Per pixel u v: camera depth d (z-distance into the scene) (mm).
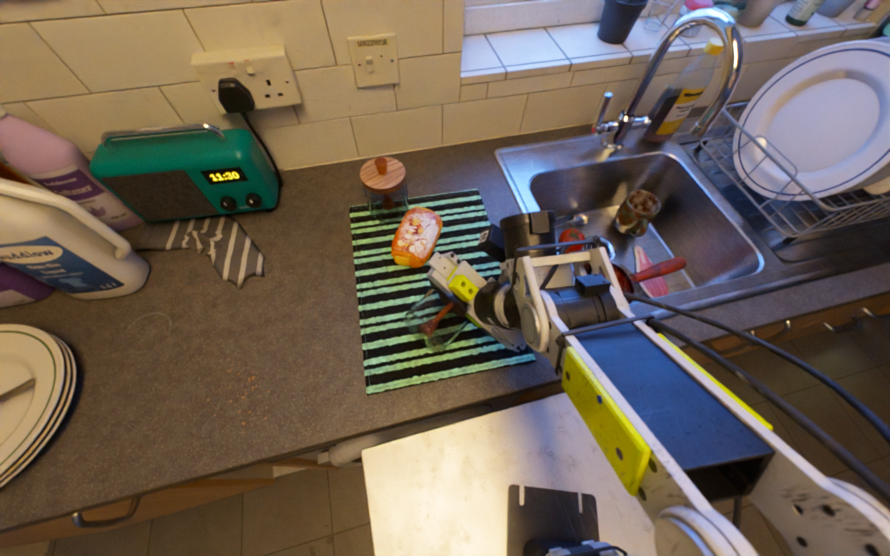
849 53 590
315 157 773
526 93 773
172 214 659
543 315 276
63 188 583
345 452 775
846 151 618
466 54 742
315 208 727
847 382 1500
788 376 1507
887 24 863
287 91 605
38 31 488
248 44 563
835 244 719
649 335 243
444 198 745
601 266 304
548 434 546
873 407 1450
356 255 666
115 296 606
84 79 547
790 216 754
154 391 536
